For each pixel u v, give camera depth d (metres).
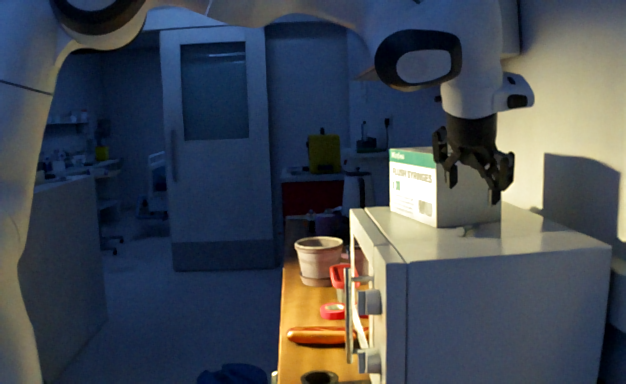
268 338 3.388
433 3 0.657
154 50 8.451
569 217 1.000
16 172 0.591
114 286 4.562
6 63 0.539
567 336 0.758
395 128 2.798
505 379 0.764
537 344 0.758
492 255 0.745
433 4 0.657
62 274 3.012
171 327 3.606
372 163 2.874
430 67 0.669
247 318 3.754
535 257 0.742
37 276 2.684
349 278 0.880
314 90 4.959
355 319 1.150
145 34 4.877
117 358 3.096
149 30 4.747
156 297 4.256
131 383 2.776
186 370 2.946
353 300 1.181
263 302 4.084
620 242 0.815
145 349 3.236
